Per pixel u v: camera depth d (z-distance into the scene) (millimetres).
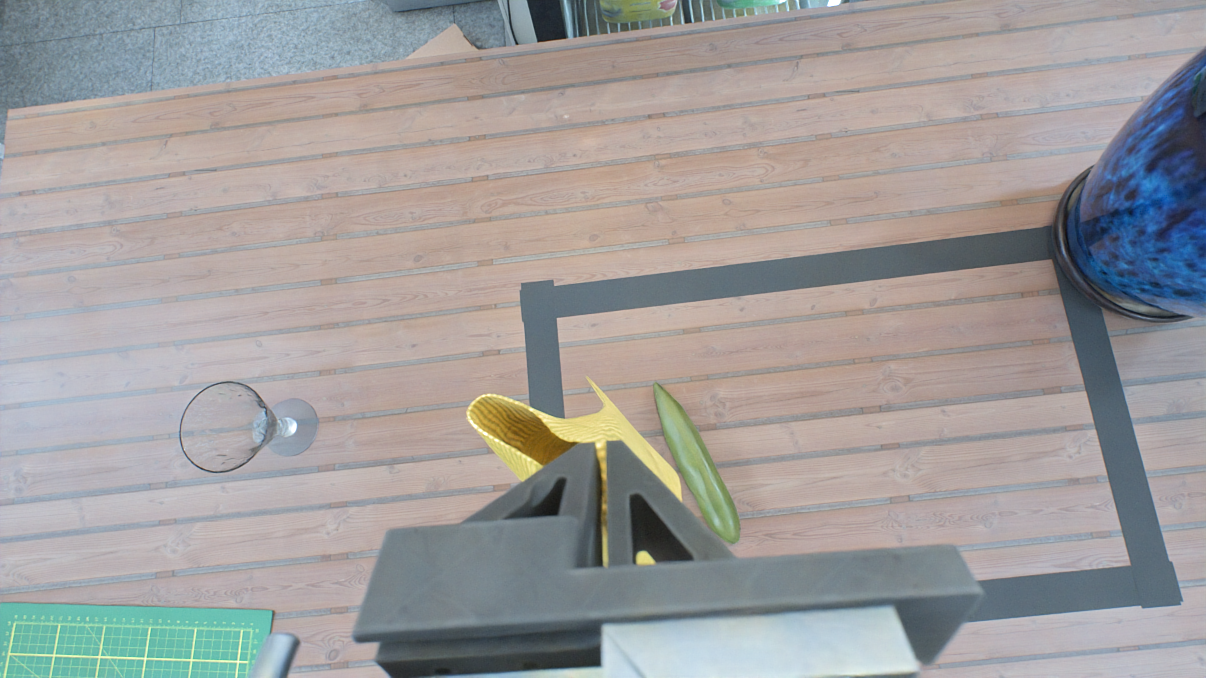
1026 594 527
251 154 651
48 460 596
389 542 85
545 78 650
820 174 613
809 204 607
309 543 567
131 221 642
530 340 594
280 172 645
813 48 641
